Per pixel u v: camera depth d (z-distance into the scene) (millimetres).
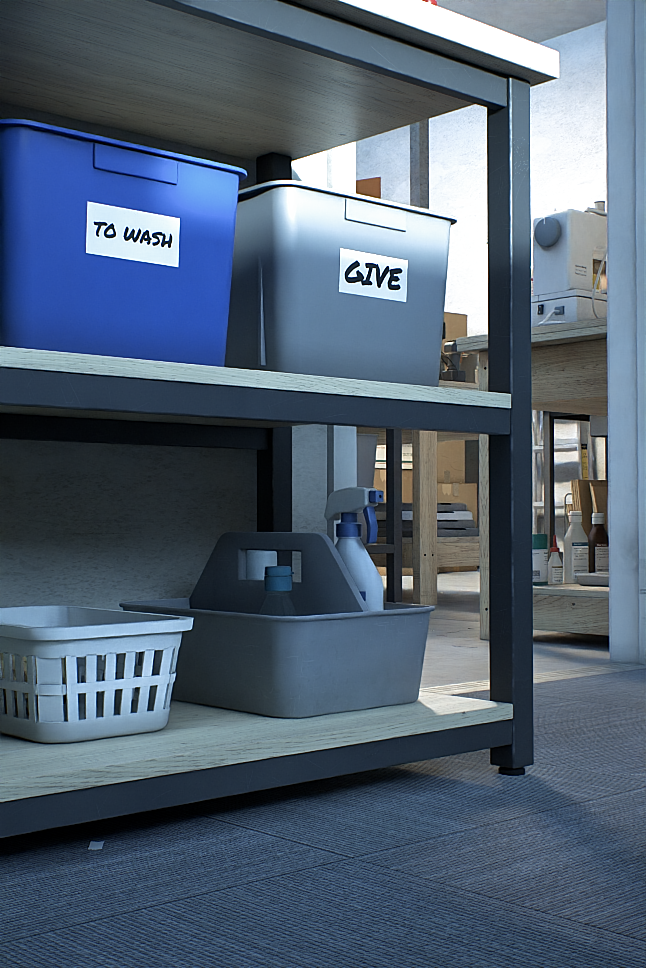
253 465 2008
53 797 1177
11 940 992
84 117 1792
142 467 1872
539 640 3349
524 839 1296
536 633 3547
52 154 1247
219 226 1382
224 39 1500
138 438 1803
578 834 1316
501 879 1154
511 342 1613
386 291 1550
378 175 8549
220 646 1555
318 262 1477
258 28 1359
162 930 1014
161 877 1163
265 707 1501
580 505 6623
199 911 1063
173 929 1017
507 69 1603
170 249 1341
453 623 3880
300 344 1464
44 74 1618
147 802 1244
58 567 1777
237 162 1997
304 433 2079
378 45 1473
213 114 1779
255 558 1764
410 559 4647
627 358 2844
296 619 1468
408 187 8344
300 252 1459
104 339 1293
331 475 2102
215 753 1297
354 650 1533
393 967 930
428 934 1003
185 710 1553
